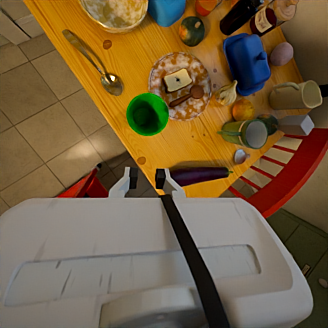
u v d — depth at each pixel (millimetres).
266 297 72
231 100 399
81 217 98
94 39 346
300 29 499
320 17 446
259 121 359
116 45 360
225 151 449
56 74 958
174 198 126
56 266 77
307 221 1036
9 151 890
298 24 496
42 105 937
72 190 792
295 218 1095
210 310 64
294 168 435
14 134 897
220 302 66
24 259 75
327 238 914
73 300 67
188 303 65
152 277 80
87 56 326
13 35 831
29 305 63
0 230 84
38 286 70
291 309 71
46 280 72
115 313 61
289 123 433
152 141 385
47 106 944
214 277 85
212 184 436
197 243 97
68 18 331
